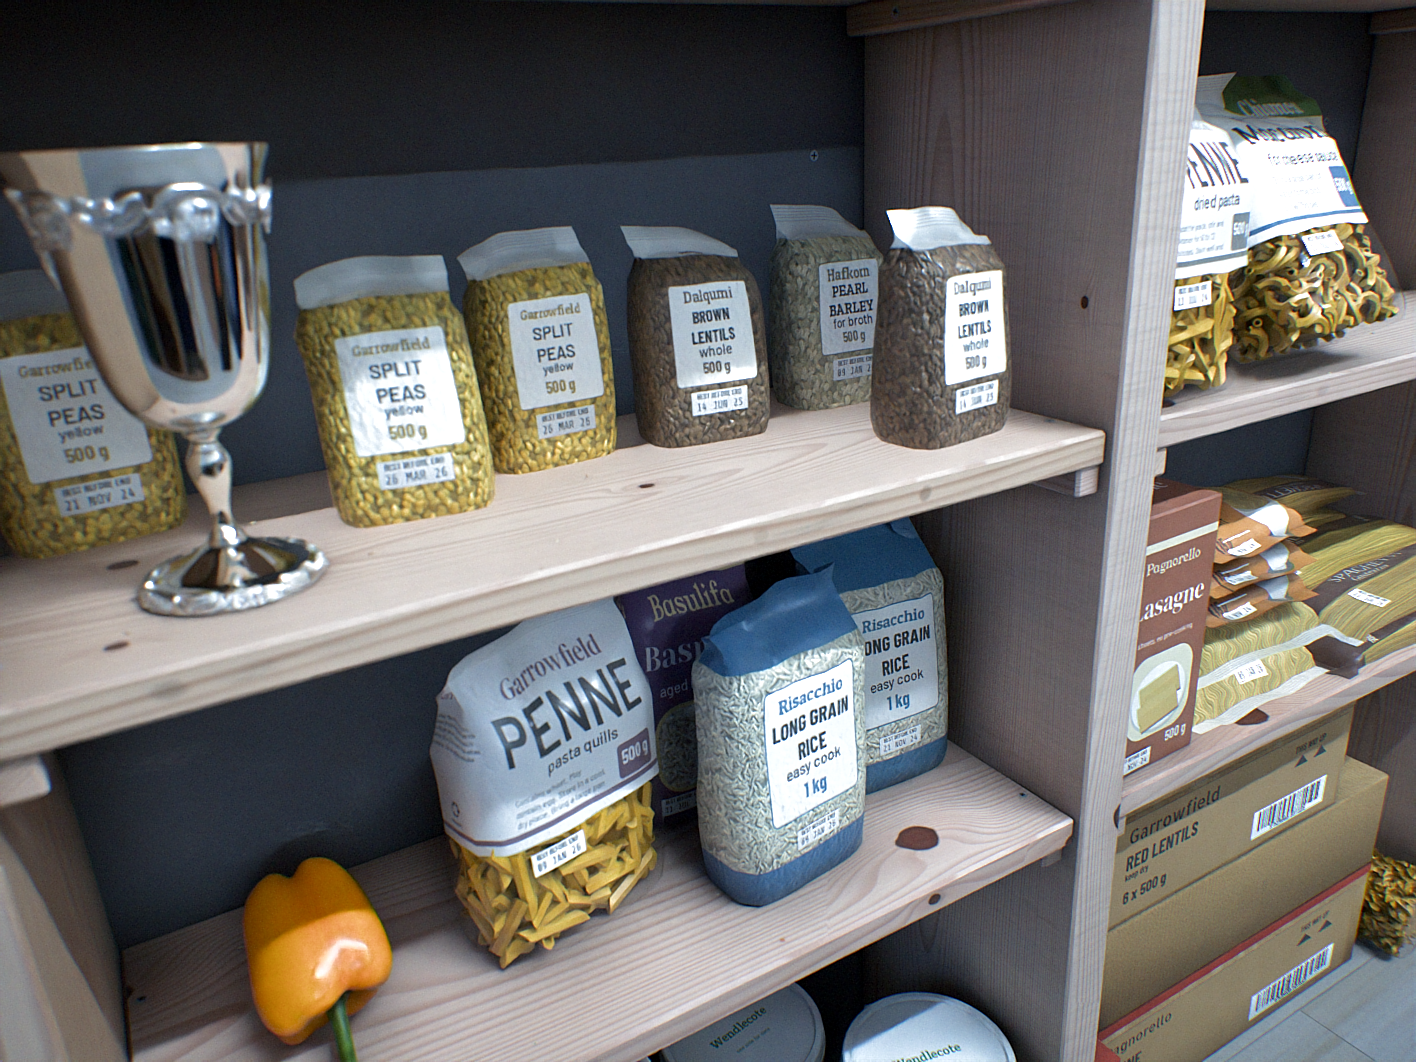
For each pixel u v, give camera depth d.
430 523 0.500
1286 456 1.089
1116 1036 0.856
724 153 0.668
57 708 0.356
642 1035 0.539
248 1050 0.539
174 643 0.388
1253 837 0.883
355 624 0.401
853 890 0.629
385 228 0.577
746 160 0.677
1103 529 0.612
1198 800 0.820
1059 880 0.711
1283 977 0.986
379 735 0.660
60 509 0.475
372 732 0.657
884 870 0.645
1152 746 0.730
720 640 0.578
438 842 0.692
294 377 0.575
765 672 0.575
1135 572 0.633
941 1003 0.817
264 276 0.402
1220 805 0.840
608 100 0.620
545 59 0.595
